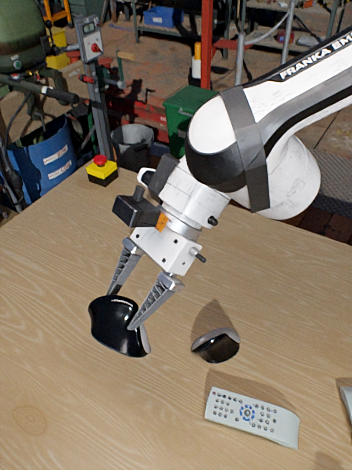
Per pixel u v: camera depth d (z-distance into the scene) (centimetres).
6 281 92.7
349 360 75.4
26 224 107.7
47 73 168.7
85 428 67.6
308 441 65.0
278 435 63.5
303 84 32.4
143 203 46.0
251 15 458.4
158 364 76.0
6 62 150.2
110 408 70.0
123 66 427.4
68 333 81.7
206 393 71.5
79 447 65.4
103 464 63.4
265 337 79.6
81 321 83.8
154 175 50.9
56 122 212.9
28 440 66.4
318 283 89.5
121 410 69.7
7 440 66.5
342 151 288.3
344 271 92.0
